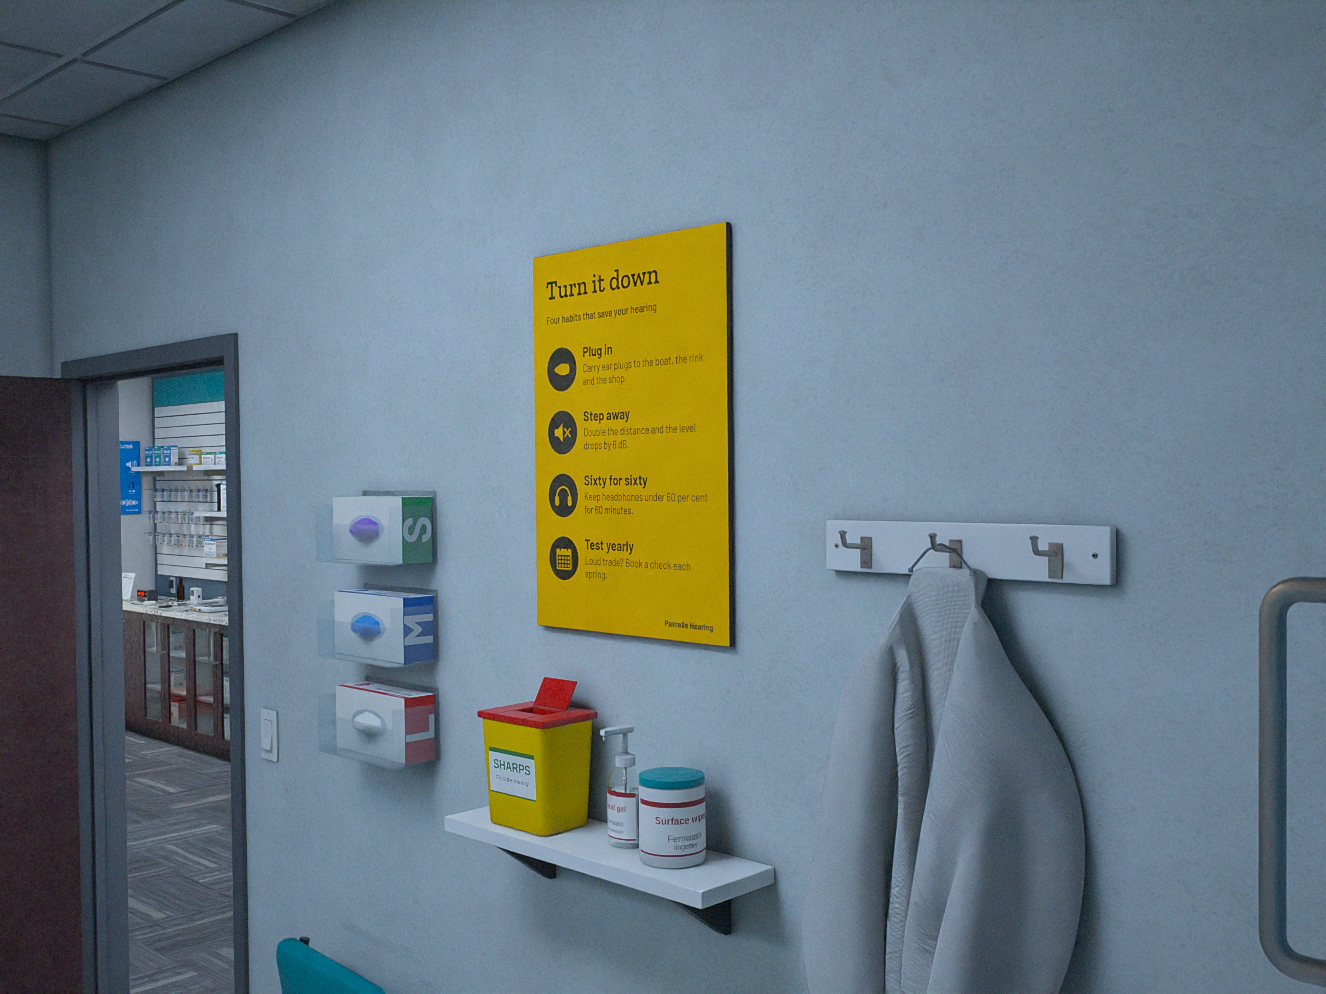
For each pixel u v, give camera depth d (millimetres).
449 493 2466
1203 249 1469
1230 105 1444
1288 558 1412
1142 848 1534
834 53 1819
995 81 1646
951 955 1542
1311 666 1399
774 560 1915
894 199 1755
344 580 2728
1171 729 1507
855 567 1793
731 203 1958
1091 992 1583
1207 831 1480
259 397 2959
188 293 3189
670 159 2044
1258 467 1432
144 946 4916
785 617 1903
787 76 1878
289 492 2876
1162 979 1521
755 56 1918
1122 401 1539
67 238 3697
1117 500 1546
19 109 3439
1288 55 1401
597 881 2200
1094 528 1549
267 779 2973
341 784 2754
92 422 3726
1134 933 1543
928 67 1713
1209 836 1479
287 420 2875
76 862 3670
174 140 3223
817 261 1848
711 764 2012
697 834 1930
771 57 1897
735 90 1947
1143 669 1528
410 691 2535
